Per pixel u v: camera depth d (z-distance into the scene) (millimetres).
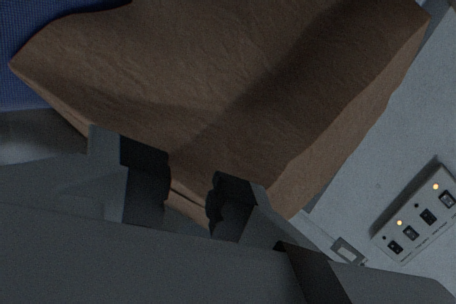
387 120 646
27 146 204
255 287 51
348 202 804
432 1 501
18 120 189
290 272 61
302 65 254
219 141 227
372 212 815
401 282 96
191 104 219
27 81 166
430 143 666
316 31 264
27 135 199
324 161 335
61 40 171
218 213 84
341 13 276
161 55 201
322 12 271
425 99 608
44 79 169
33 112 193
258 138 233
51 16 167
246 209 83
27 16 159
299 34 260
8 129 187
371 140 680
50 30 167
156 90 205
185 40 206
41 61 168
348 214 831
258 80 243
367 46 278
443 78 578
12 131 190
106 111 186
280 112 238
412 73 580
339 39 266
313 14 266
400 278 99
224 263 50
